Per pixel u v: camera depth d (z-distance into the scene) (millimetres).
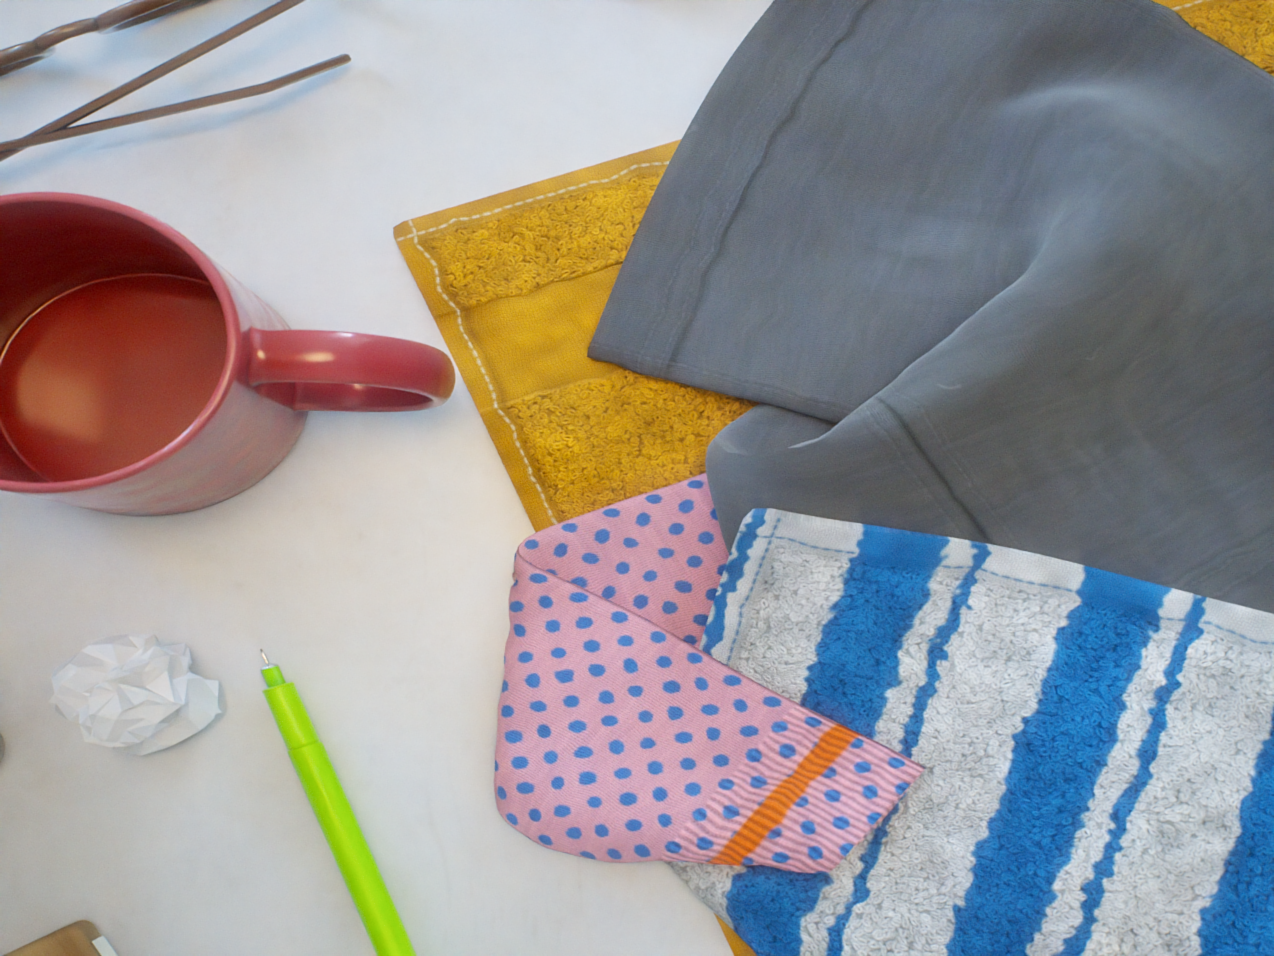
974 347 522
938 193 567
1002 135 562
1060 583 533
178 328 572
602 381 569
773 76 571
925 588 534
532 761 552
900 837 541
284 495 571
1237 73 569
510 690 555
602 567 562
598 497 566
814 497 527
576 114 579
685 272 566
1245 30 574
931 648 537
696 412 567
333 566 569
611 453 567
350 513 571
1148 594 534
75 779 566
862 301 558
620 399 568
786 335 559
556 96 580
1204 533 546
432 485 571
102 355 571
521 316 570
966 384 519
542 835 549
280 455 564
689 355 561
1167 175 540
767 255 566
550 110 579
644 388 568
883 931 536
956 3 571
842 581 536
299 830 564
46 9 584
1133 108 558
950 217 563
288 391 539
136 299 573
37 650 569
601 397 568
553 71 580
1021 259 551
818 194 567
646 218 568
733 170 569
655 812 541
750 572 539
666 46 581
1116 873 518
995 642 534
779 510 531
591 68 580
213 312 572
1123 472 545
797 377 554
